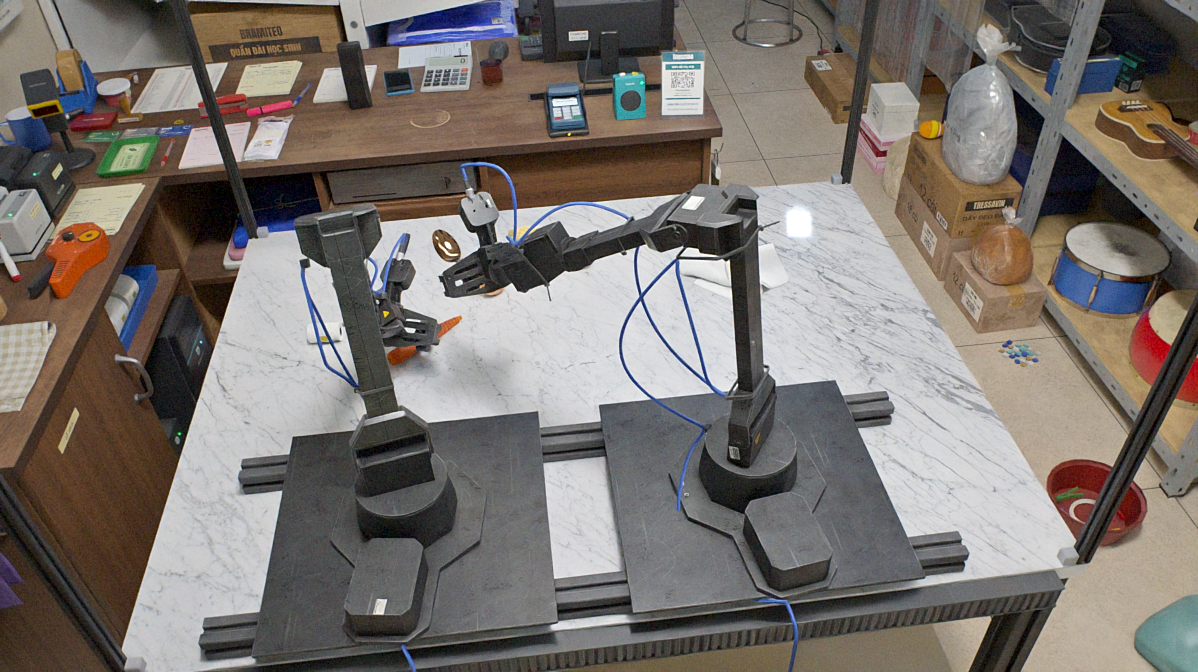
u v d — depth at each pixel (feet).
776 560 3.711
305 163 7.186
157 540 4.324
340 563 4.000
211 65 8.745
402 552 3.814
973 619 6.659
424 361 5.239
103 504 5.751
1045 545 4.106
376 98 8.028
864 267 5.763
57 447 5.274
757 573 3.843
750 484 3.965
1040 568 4.014
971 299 9.108
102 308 5.958
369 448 3.883
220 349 5.393
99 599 5.654
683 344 5.264
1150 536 7.145
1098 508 3.827
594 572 4.097
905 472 4.469
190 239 8.207
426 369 5.186
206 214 8.678
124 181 7.089
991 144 8.800
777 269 5.635
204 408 5.010
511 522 4.138
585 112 7.462
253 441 4.803
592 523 4.308
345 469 4.422
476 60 8.567
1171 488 7.365
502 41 8.599
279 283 5.877
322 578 3.942
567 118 7.288
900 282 5.631
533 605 3.801
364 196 7.525
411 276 4.938
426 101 7.940
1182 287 8.737
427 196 7.633
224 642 3.751
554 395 4.983
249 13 8.931
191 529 4.368
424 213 7.595
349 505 4.210
